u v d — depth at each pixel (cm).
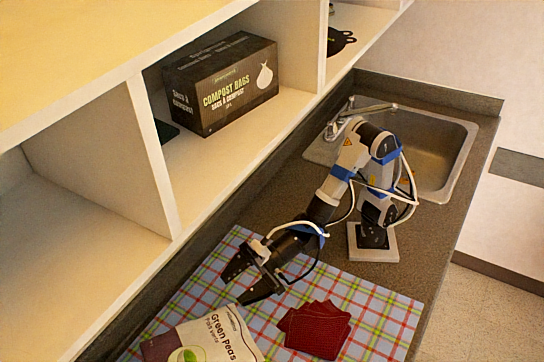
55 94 36.5
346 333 101.3
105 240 58.1
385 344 100.7
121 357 101.8
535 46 148.6
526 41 149.2
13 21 51.0
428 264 117.4
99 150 53.2
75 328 48.3
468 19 154.8
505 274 213.7
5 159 65.4
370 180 107.0
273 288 90.7
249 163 69.1
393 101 181.7
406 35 170.2
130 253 56.1
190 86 69.0
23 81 38.8
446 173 170.1
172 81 72.1
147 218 57.3
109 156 52.7
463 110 173.7
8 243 58.7
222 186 65.2
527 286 210.8
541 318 201.2
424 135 176.6
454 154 171.8
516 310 205.0
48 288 52.6
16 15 52.5
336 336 98.7
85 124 51.1
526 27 146.7
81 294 51.7
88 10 52.4
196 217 60.5
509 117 167.6
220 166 68.9
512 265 208.7
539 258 198.2
